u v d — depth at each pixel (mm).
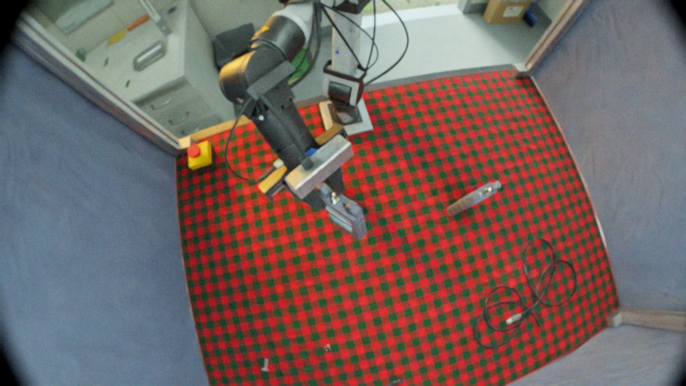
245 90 254
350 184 712
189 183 730
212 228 694
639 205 494
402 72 1854
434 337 607
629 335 472
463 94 776
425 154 727
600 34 467
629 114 468
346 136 381
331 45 1943
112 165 469
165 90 1088
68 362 244
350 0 351
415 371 587
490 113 757
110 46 1156
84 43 1111
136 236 507
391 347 605
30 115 261
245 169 733
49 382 198
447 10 2042
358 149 737
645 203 473
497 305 618
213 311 637
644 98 410
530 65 737
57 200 310
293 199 707
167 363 474
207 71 1392
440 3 2074
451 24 1991
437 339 605
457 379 575
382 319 624
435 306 627
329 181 405
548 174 702
